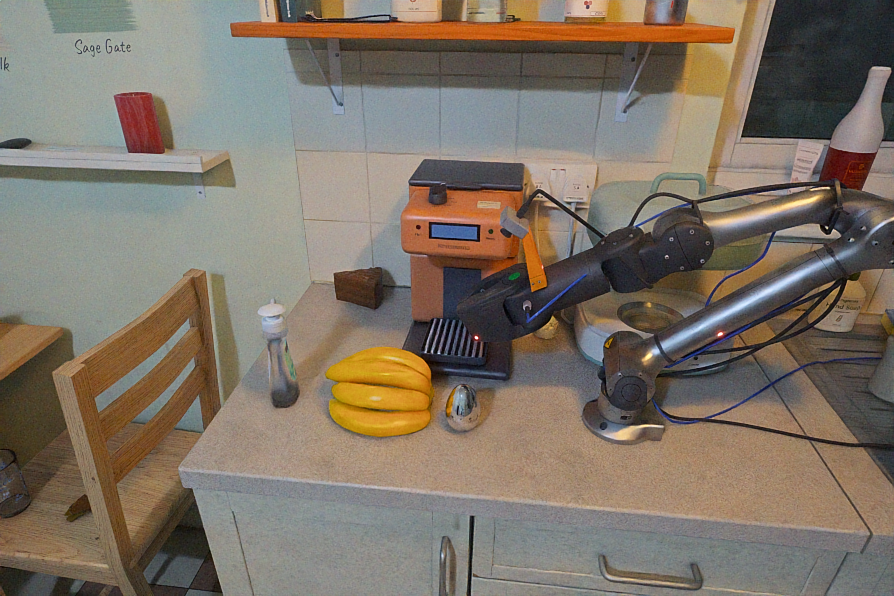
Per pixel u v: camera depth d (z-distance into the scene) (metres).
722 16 0.963
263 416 0.881
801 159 1.164
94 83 1.145
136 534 1.210
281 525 0.846
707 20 0.969
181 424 1.579
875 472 0.783
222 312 1.380
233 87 1.117
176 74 1.118
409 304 1.207
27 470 1.372
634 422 0.837
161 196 1.249
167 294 1.140
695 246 0.683
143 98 1.080
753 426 0.858
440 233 0.856
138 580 1.176
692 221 0.686
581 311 1.046
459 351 0.968
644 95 1.029
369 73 1.068
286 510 0.824
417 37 0.835
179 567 1.645
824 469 0.787
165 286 1.363
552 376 0.979
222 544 0.879
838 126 1.090
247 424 0.864
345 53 1.055
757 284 0.723
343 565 0.874
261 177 1.200
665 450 0.819
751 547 0.751
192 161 1.079
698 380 0.971
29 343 1.356
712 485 0.760
